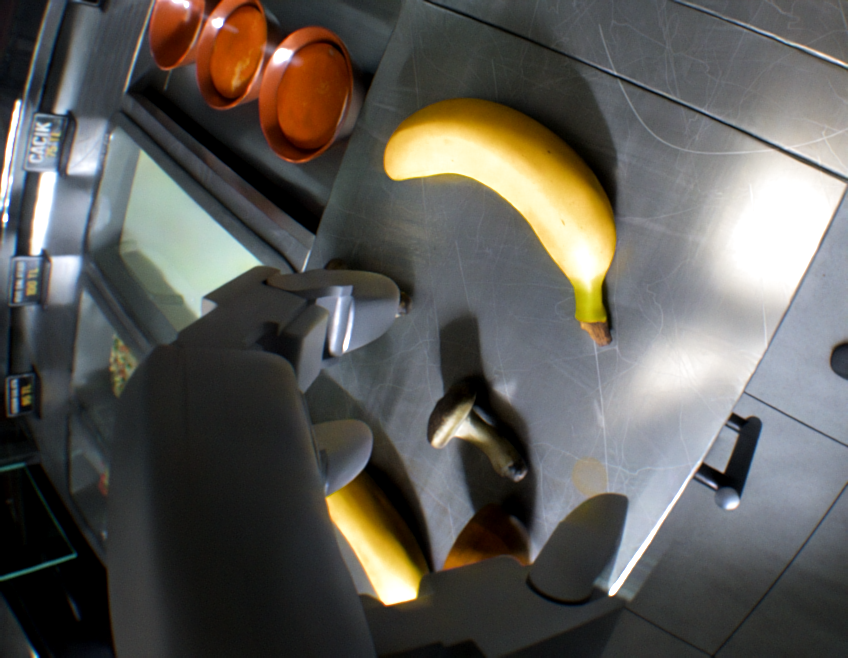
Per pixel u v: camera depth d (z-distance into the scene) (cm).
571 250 27.0
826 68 25.8
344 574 7.8
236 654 5.6
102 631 49.0
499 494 31.3
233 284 14.4
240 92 41.9
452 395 29.7
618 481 28.7
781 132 26.5
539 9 31.4
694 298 27.7
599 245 27.0
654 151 28.8
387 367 34.4
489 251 32.0
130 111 47.8
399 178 32.4
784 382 109.1
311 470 8.9
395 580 30.0
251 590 6.4
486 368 31.8
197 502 7.0
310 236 39.3
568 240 26.8
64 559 49.0
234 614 6.0
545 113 31.1
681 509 115.2
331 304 17.0
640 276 28.8
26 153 50.0
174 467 7.3
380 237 34.9
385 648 8.0
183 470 7.4
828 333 106.4
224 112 48.1
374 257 35.0
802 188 26.0
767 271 26.5
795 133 26.2
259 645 5.9
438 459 32.9
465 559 26.1
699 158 27.9
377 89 35.4
